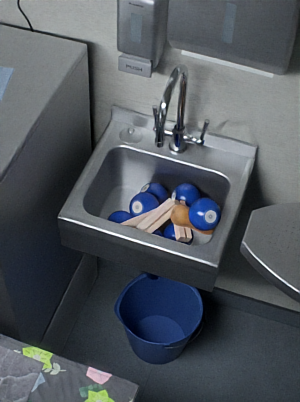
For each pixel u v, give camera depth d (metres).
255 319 2.578
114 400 1.412
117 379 1.442
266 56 1.510
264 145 1.910
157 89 1.890
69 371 1.450
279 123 1.828
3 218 1.568
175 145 1.926
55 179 1.851
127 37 1.656
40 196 1.773
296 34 1.592
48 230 1.918
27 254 1.801
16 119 1.595
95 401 1.408
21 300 1.857
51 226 1.934
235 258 2.361
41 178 1.742
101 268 2.702
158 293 2.480
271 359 2.473
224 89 1.806
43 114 1.625
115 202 2.034
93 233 1.791
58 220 1.803
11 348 1.478
